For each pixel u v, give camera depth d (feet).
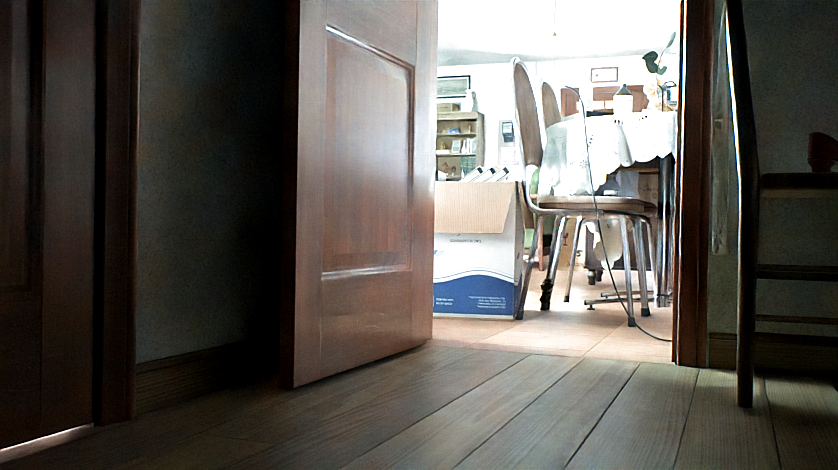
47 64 4.021
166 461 3.766
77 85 4.207
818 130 6.348
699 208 6.618
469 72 35.449
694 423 4.701
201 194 5.204
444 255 9.818
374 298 6.503
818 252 6.352
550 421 4.689
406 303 7.110
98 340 4.376
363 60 6.275
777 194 5.696
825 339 4.978
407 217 7.173
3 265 3.826
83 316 4.281
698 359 6.623
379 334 6.606
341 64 5.929
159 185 4.823
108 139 4.368
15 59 3.868
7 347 3.837
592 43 30.902
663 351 7.489
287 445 4.075
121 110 4.443
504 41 30.847
